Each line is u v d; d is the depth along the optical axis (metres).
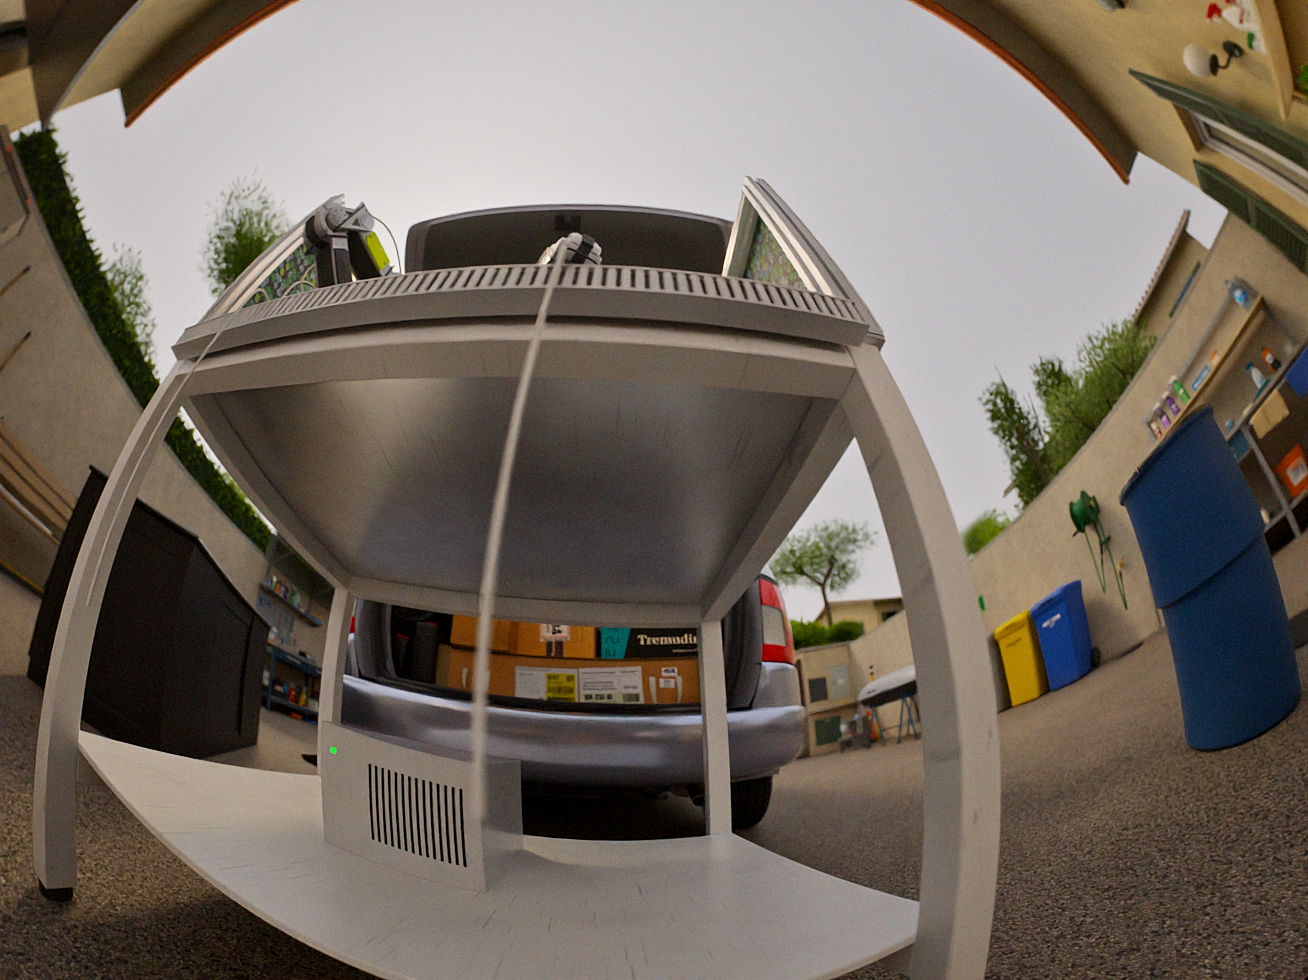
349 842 0.271
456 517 0.701
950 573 0.270
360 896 0.164
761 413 0.522
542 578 0.901
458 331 0.370
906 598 0.299
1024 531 3.212
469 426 0.525
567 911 0.269
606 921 0.249
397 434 0.530
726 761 0.805
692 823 1.665
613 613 1.006
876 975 0.152
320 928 0.081
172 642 0.496
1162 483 0.350
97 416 0.998
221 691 0.825
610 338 0.378
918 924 0.114
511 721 0.988
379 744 0.382
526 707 1.187
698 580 0.922
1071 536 2.485
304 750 1.633
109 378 1.095
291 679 3.816
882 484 0.354
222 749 0.693
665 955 0.171
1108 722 0.573
